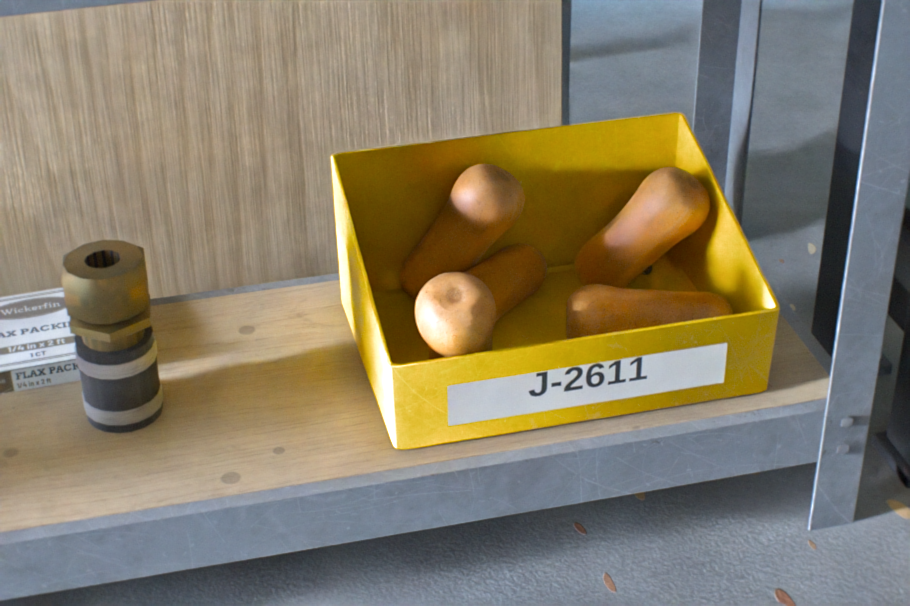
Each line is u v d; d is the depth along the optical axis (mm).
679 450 1200
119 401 1181
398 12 1422
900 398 1324
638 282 1364
